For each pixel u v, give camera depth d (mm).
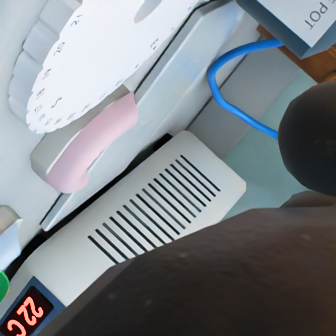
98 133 360
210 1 438
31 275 565
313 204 131
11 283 587
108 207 630
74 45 257
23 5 221
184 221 667
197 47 473
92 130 360
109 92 358
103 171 554
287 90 811
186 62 483
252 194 895
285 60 780
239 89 826
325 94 111
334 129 108
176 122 766
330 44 400
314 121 110
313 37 386
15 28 230
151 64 441
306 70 700
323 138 109
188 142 752
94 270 575
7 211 404
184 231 658
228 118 850
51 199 516
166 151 723
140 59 357
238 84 824
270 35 701
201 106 844
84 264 575
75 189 392
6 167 351
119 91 383
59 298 560
